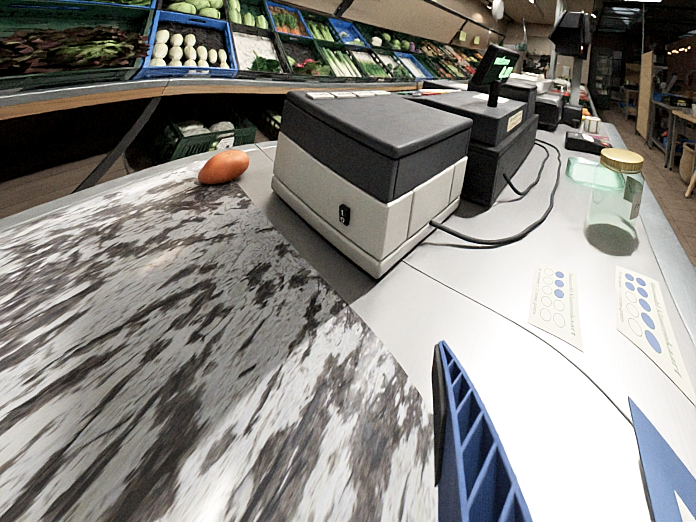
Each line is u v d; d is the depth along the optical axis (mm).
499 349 149
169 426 122
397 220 213
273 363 134
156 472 115
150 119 1398
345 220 206
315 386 128
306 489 110
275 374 131
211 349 138
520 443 122
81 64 800
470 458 57
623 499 119
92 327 150
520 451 120
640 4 9578
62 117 1201
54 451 121
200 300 155
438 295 184
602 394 139
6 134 1132
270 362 134
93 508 111
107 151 1128
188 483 112
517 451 120
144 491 112
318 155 247
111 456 118
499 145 422
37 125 1168
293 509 107
